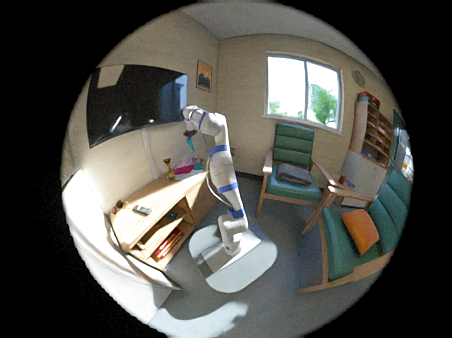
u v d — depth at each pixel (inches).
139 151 22.10
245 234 23.68
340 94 26.29
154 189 24.85
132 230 12.07
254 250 19.96
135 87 11.65
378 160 21.51
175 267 20.50
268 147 56.88
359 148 26.55
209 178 37.62
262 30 16.70
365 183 27.56
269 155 43.22
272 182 34.94
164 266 17.96
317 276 15.42
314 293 10.15
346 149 37.38
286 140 45.36
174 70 19.60
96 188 9.02
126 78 7.46
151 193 23.15
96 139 7.01
